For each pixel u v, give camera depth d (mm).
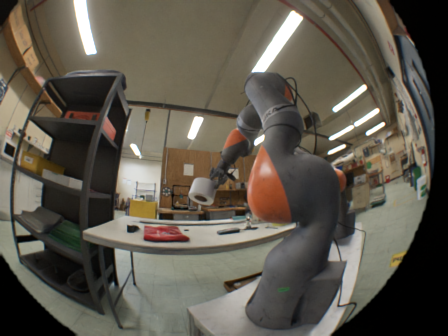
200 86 3067
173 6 1402
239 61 2162
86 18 968
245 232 712
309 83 2628
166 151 3223
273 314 105
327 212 186
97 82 944
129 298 510
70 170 937
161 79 2831
